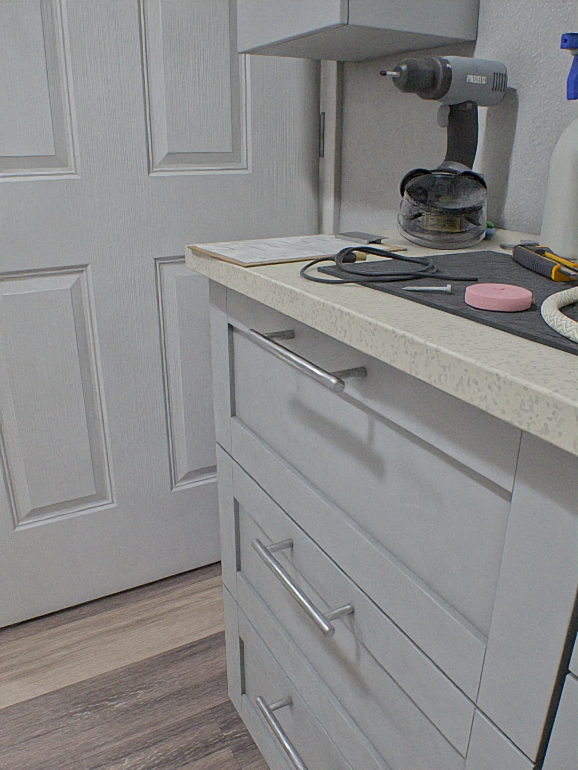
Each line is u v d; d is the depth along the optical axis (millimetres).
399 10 863
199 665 1294
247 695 1024
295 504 708
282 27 955
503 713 449
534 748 425
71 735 1128
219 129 1249
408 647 549
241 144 1287
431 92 820
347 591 633
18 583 1355
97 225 1195
